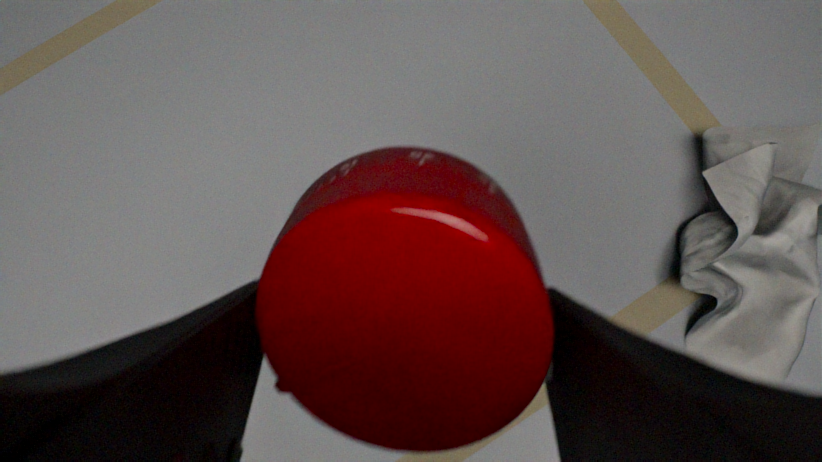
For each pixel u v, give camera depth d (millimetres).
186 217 458
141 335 92
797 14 494
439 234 110
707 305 436
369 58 488
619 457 93
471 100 477
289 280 120
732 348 416
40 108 483
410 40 491
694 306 436
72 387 63
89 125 478
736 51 486
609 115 473
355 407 130
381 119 475
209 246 452
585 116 473
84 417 64
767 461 57
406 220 110
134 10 503
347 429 132
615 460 95
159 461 85
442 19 496
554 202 456
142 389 78
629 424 89
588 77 481
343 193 117
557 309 127
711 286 395
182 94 483
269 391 426
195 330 98
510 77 482
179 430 92
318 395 130
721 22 492
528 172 462
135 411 76
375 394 127
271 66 488
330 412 131
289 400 424
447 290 115
